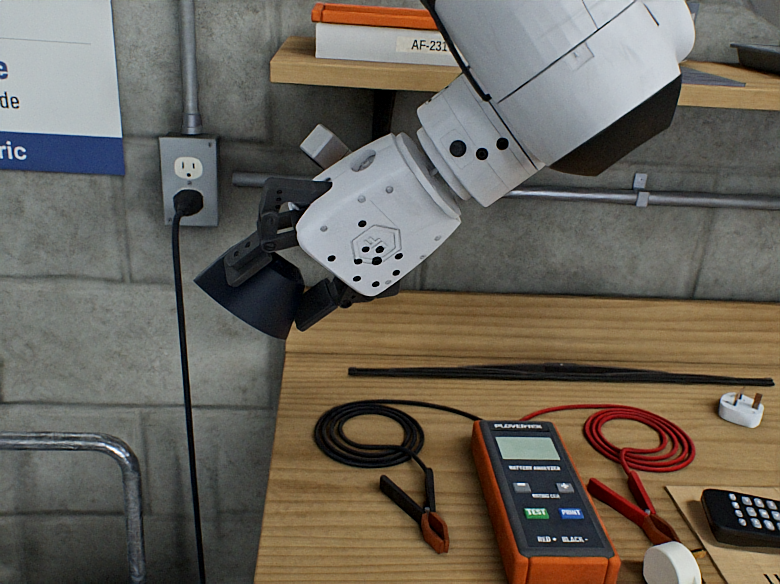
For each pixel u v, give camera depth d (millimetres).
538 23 383
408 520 746
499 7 386
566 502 720
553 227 1030
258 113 941
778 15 227
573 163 417
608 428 927
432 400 960
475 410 945
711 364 1108
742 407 957
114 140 938
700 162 1006
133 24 889
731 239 1056
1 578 1215
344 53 697
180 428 1123
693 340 1090
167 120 937
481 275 1053
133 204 978
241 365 1086
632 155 996
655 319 1072
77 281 1019
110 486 1157
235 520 1202
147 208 982
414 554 703
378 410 920
